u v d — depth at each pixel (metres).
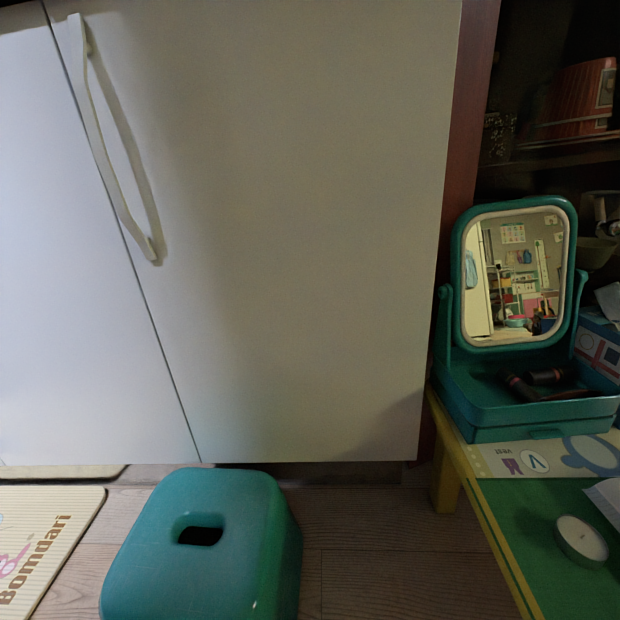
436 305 0.489
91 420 0.513
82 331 0.433
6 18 0.282
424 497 0.591
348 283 0.368
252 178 0.325
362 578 0.488
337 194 0.325
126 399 0.485
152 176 0.333
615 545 0.273
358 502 0.598
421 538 0.529
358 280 0.366
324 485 0.639
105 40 0.283
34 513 0.648
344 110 0.292
